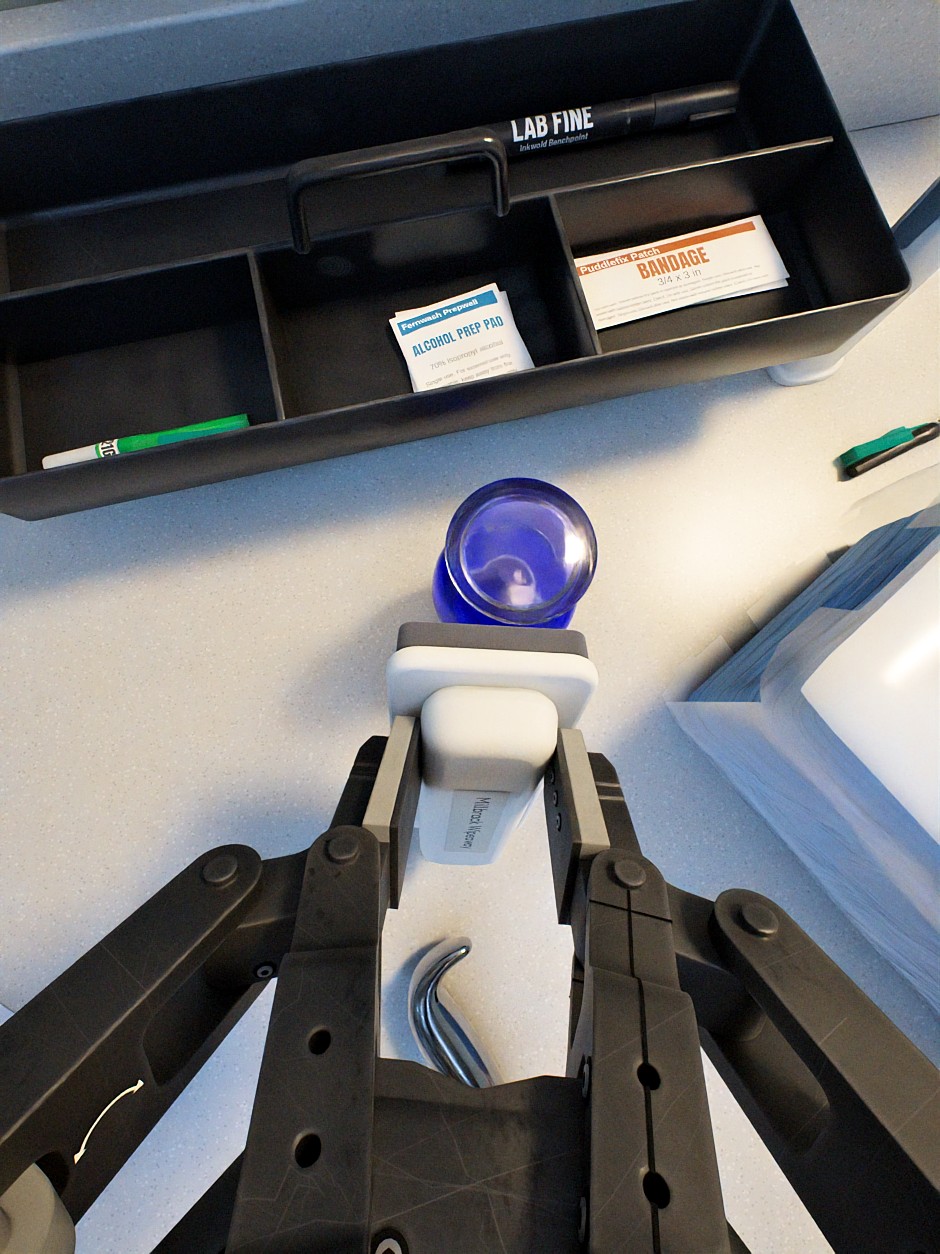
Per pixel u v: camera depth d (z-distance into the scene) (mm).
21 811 243
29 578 262
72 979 67
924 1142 56
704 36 228
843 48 265
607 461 275
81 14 199
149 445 207
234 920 78
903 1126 57
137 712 251
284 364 207
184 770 247
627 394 220
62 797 244
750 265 230
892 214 303
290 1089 54
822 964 73
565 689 120
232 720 251
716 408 281
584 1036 66
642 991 64
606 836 94
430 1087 60
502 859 241
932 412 282
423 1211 50
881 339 289
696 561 266
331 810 244
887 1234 58
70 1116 59
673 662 257
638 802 245
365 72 213
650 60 232
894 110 305
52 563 264
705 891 239
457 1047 208
